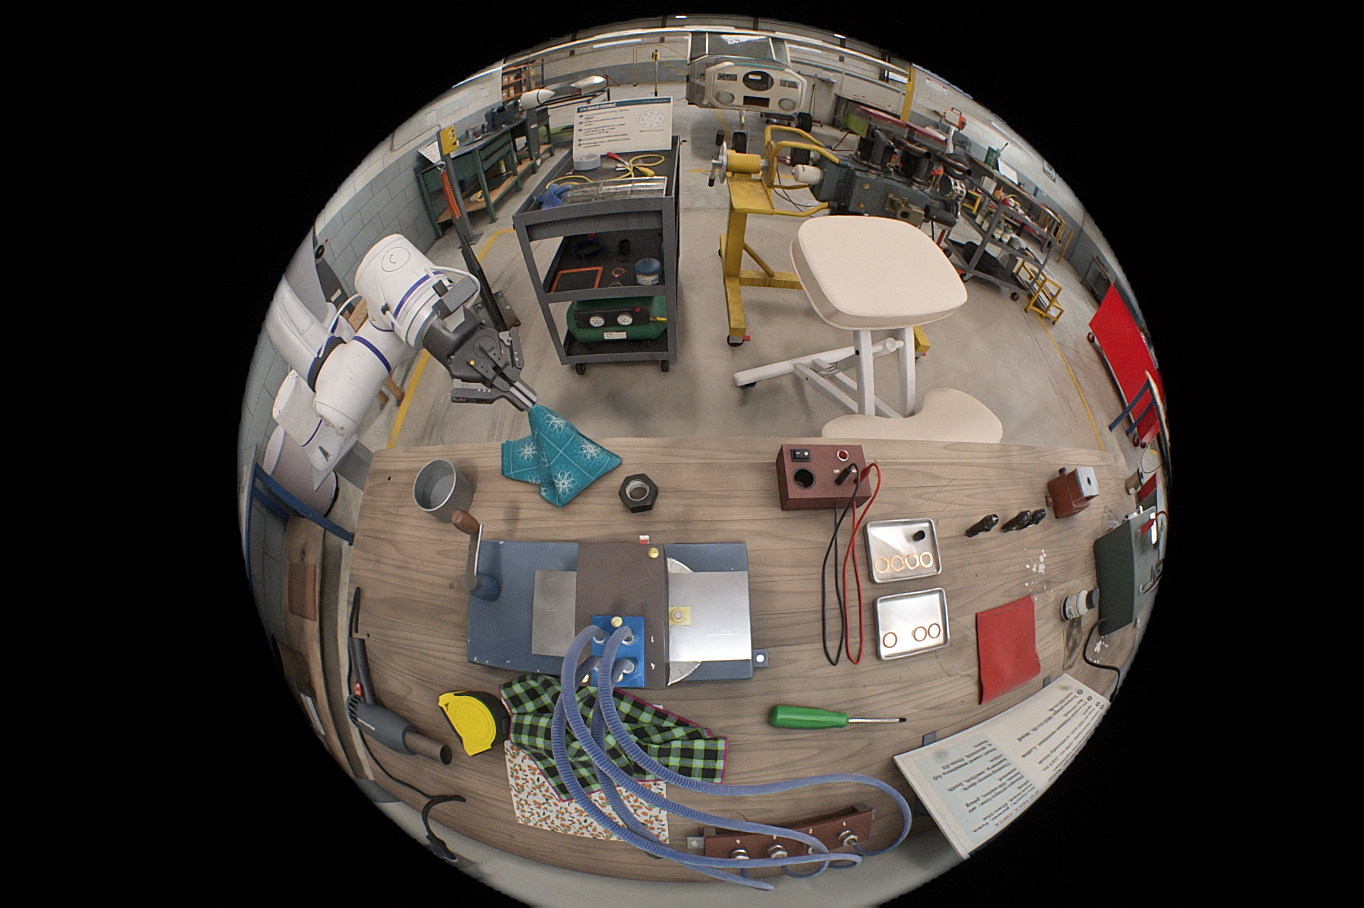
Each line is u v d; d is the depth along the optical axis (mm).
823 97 4050
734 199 1187
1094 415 1911
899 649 459
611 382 1733
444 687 409
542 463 518
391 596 455
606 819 118
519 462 551
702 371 1774
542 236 1034
